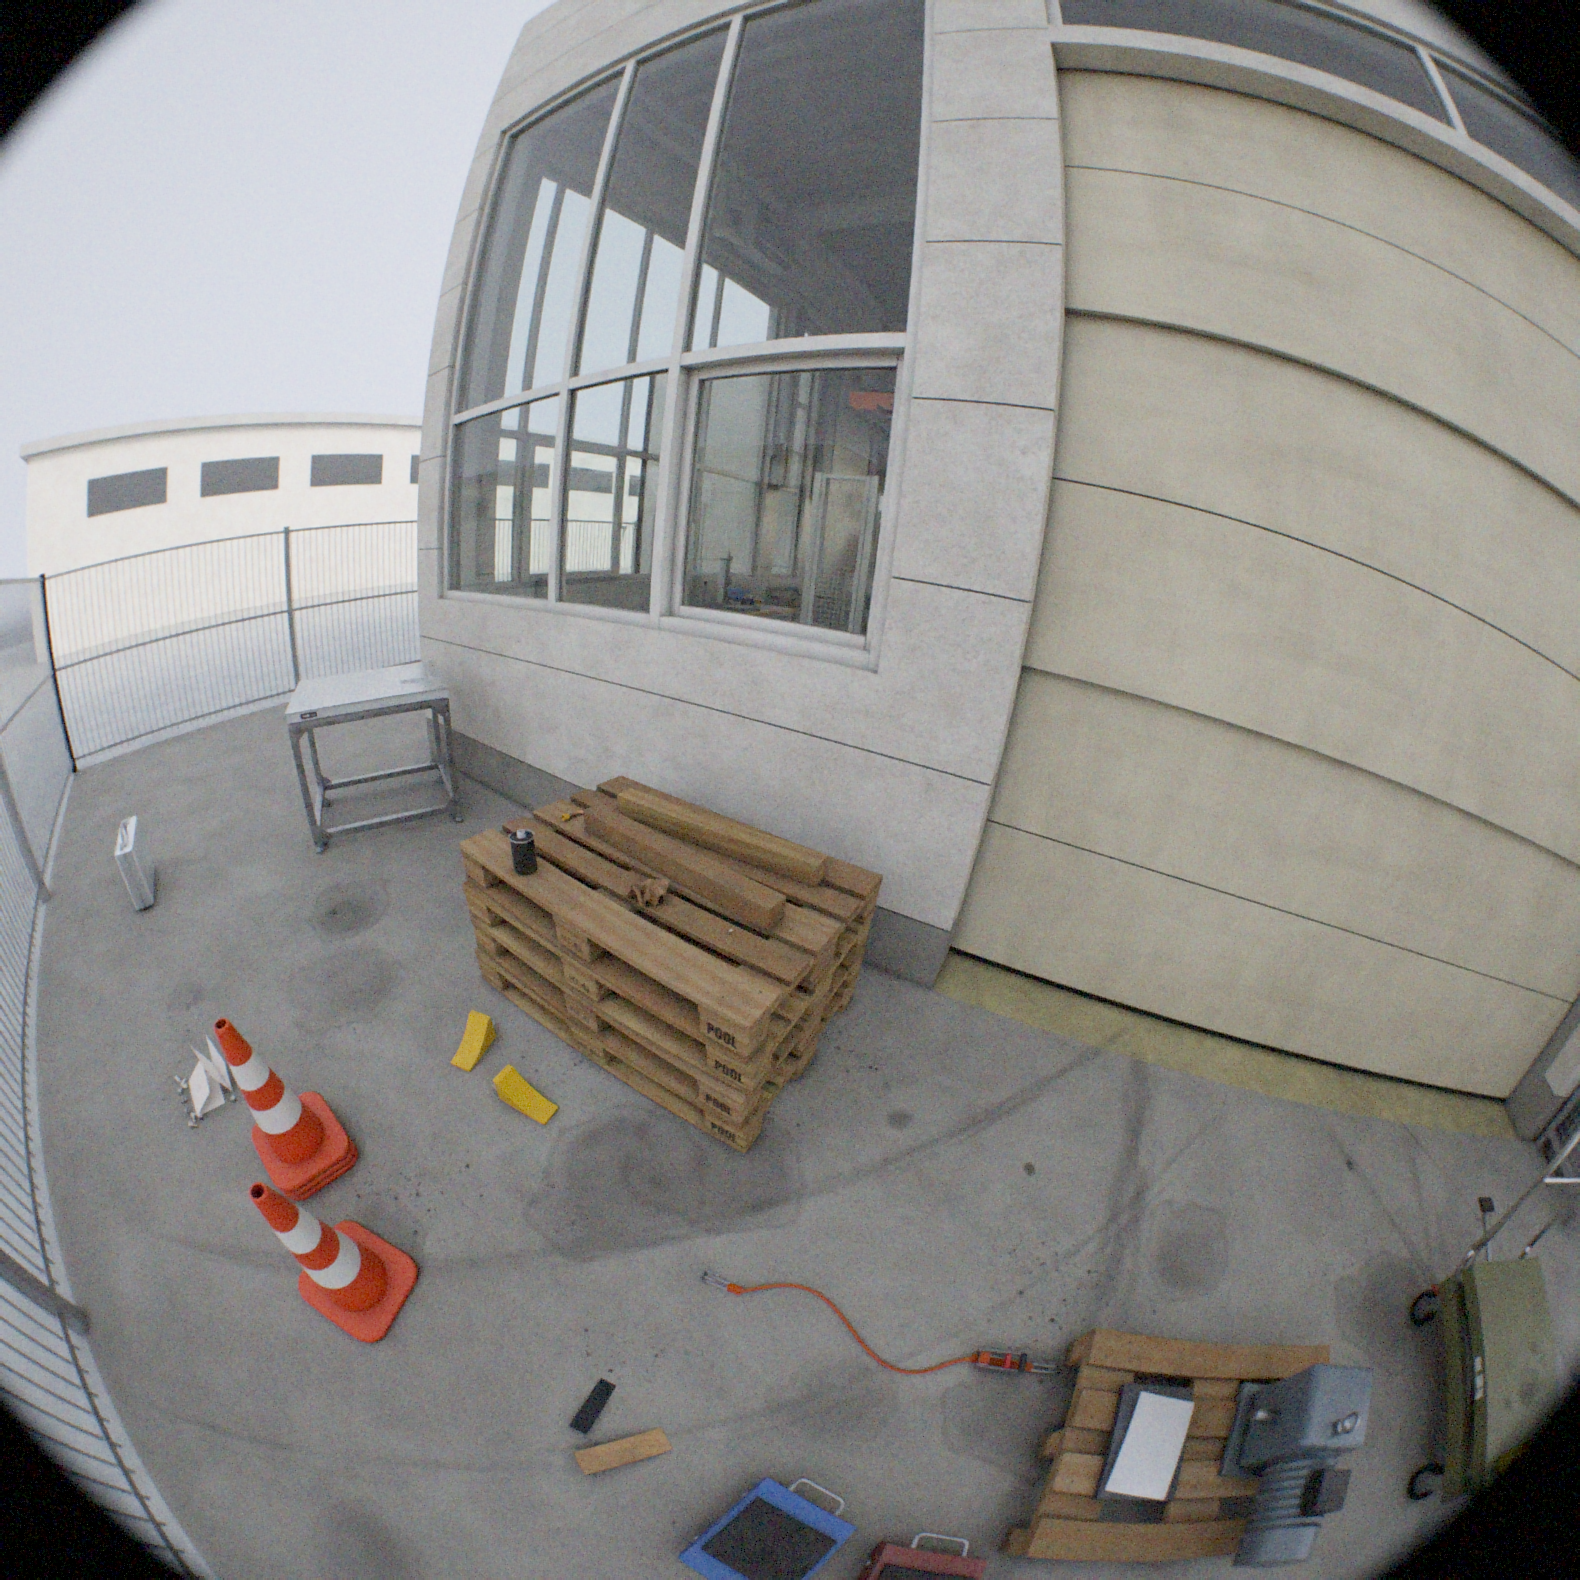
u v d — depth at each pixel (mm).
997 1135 1477
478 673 3059
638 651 2365
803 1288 1015
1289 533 1224
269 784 2930
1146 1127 1442
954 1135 1484
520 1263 961
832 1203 1262
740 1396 738
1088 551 1601
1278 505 1216
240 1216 734
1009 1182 1311
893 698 1867
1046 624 1747
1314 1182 1045
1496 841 964
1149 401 1328
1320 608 1234
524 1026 1714
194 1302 430
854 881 1782
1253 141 627
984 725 1737
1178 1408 480
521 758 3045
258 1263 647
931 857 1963
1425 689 1062
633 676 2420
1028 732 1932
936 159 1132
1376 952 1349
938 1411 694
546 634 2643
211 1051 1106
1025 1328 875
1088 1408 567
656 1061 1501
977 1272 1048
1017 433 1405
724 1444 619
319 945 1802
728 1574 286
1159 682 1603
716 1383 764
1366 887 1350
